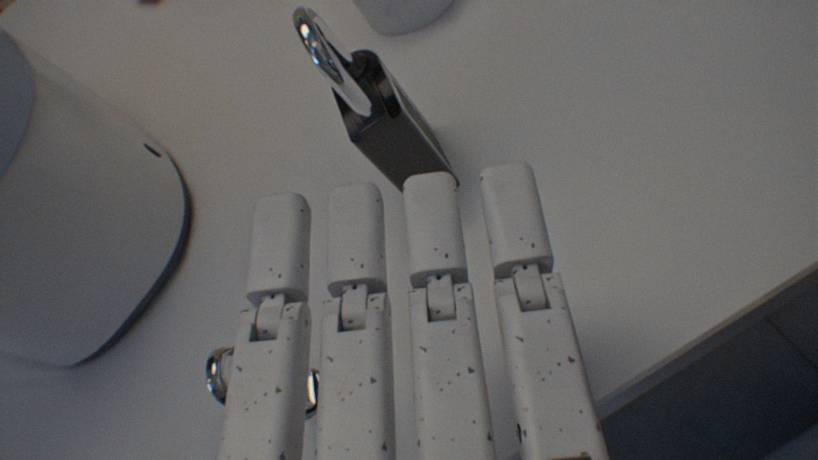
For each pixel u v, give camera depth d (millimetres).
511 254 123
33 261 247
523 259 122
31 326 262
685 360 177
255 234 136
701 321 169
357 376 111
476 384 107
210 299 281
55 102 264
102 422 279
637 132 208
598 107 221
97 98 343
